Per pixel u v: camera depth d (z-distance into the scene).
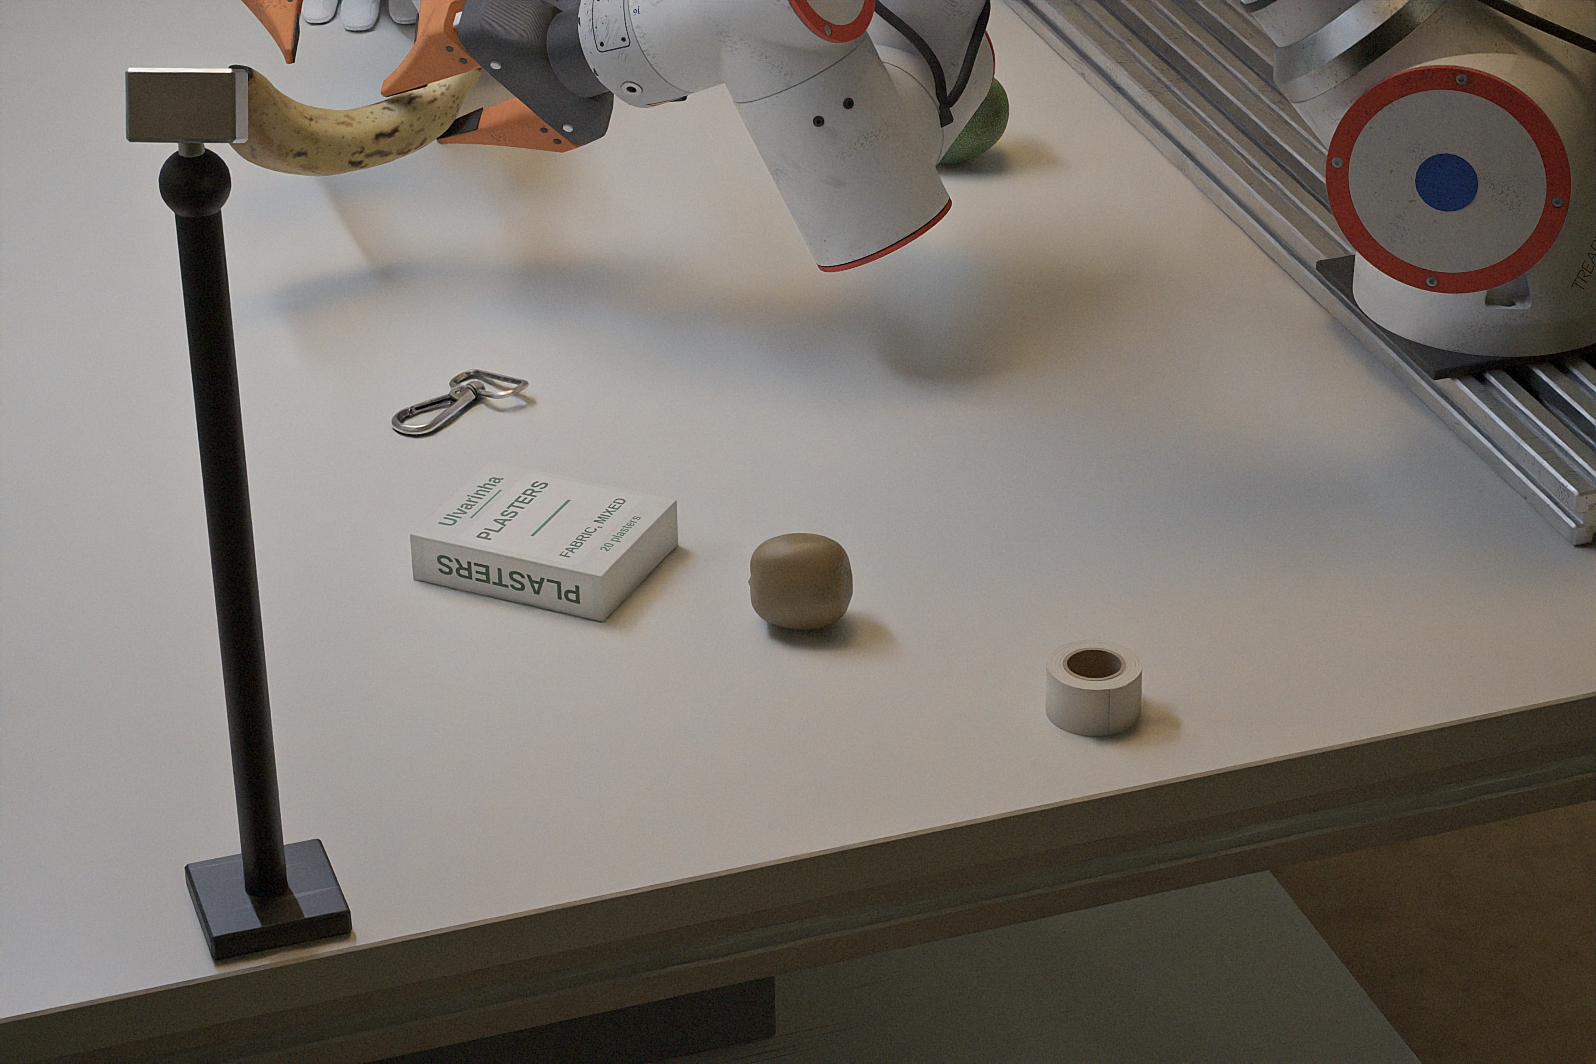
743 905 1.685
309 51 2.487
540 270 2.199
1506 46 1.828
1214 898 2.537
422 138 2.151
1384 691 1.793
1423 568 1.891
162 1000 1.609
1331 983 2.454
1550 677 1.802
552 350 2.111
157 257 2.221
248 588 1.567
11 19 2.542
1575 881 2.955
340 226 2.254
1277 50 1.864
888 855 1.698
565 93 2.084
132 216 2.271
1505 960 2.868
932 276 2.184
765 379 2.077
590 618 1.859
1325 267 2.103
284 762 1.754
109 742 1.771
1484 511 1.940
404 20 2.518
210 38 2.508
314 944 1.631
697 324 2.136
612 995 1.697
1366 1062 2.382
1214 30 2.443
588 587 1.851
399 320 2.146
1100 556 1.906
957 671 1.814
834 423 2.032
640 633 1.848
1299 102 1.860
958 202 2.271
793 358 2.098
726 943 1.717
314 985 1.630
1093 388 2.062
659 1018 2.377
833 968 2.476
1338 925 2.910
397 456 2.007
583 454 2.006
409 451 2.012
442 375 2.087
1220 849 1.775
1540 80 1.823
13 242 2.242
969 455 1.999
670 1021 2.381
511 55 2.065
